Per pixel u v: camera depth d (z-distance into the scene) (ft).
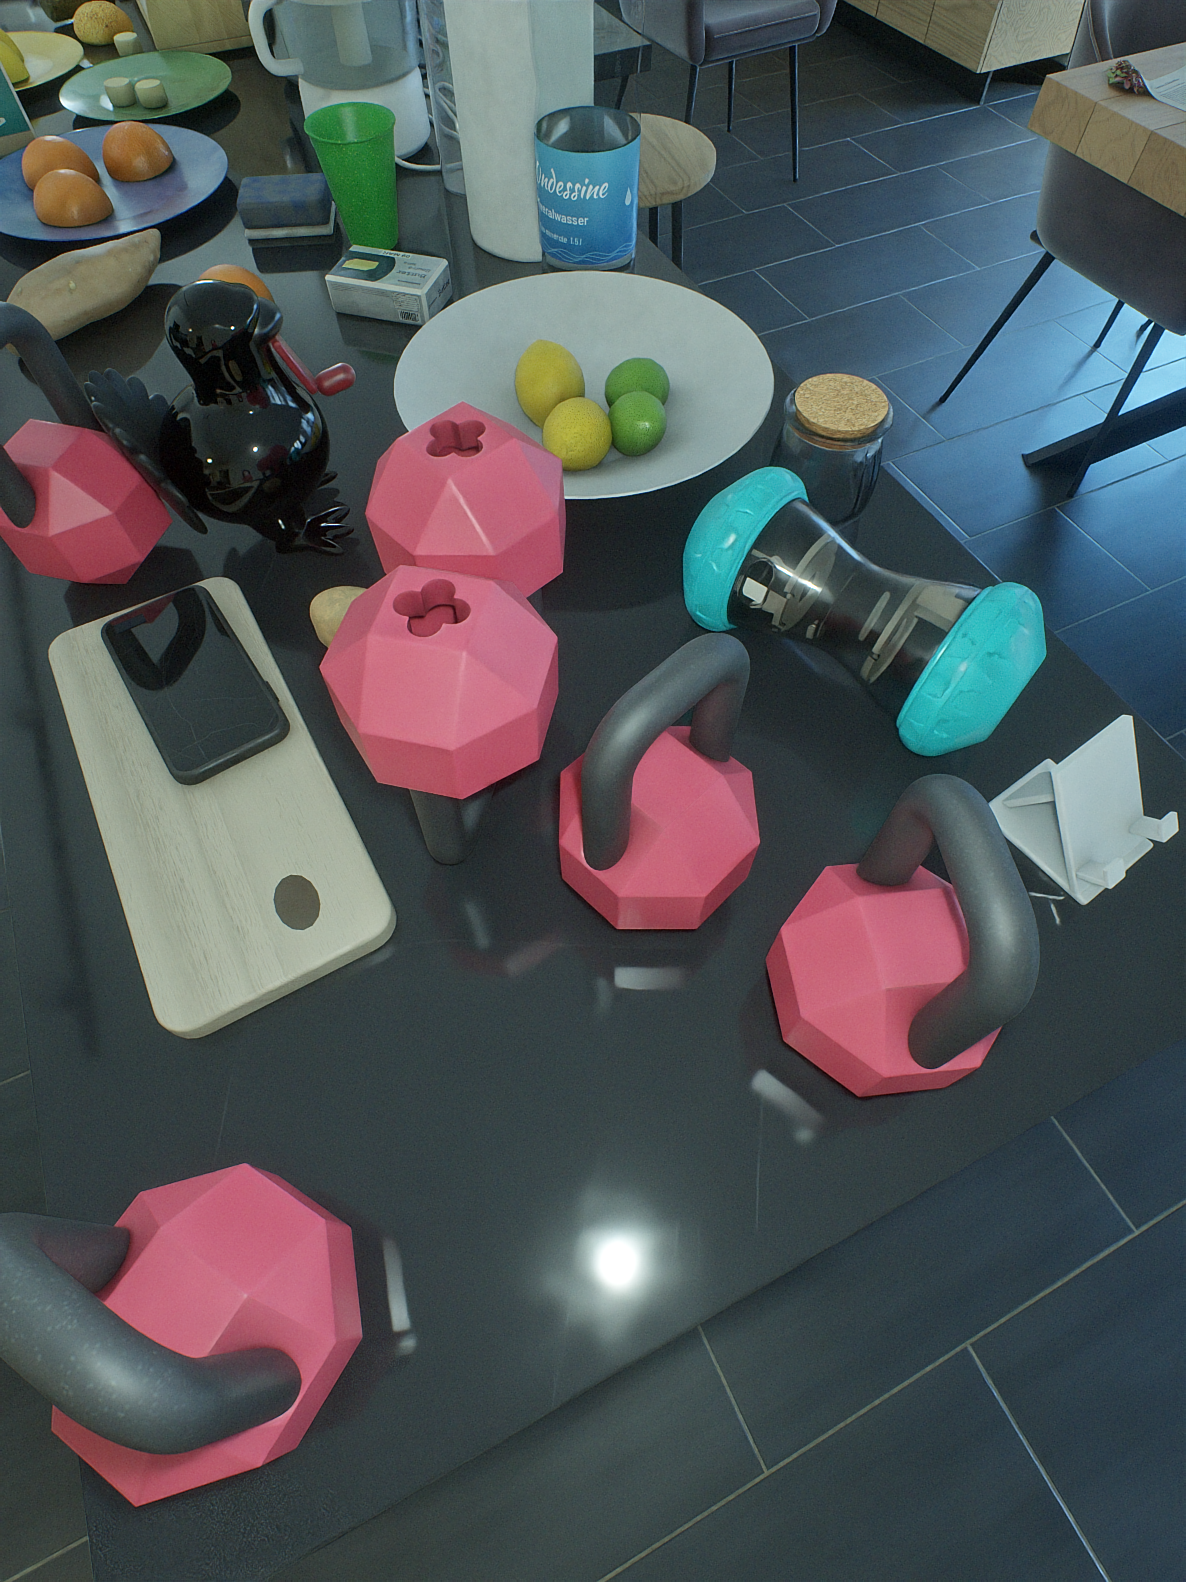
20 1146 4.093
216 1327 0.933
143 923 1.477
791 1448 3.455
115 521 1.801
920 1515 3.340
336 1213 1.286
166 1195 1.067
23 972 1.493
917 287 8.104
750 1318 3.694
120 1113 1.365
